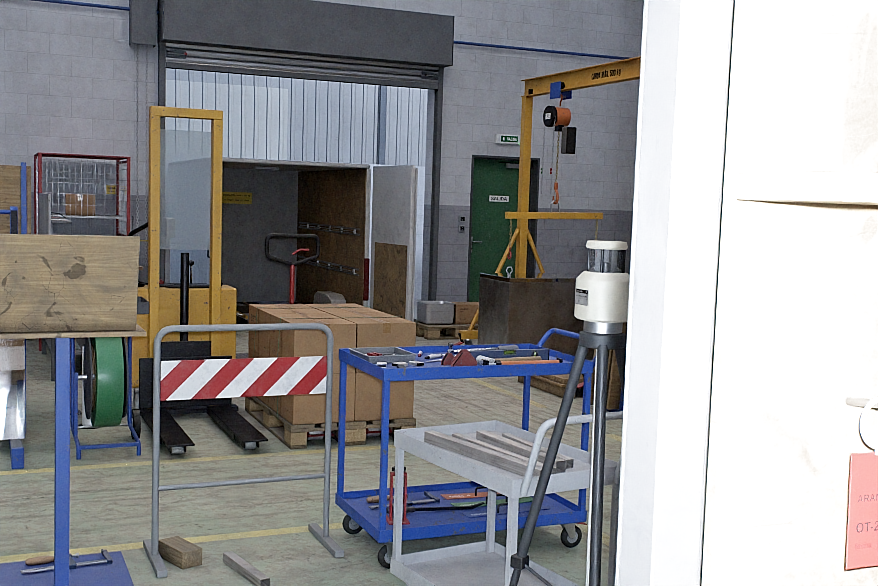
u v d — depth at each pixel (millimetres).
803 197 642
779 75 706
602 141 12952
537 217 9562
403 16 11430
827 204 733
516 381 8907
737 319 712
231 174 14594
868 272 753
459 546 4032
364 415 6433
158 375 4219
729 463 721
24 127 10369
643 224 727
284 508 5072
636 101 13087
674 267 705
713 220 713
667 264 703
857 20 727
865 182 619
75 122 10547
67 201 9814
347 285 12964
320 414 6320
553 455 2847
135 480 5486
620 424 7287
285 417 6408
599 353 2686
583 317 2704
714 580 726
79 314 3821
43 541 4503
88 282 3794
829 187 623
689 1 689
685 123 697
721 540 725
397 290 11793
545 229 12759
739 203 703
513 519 3221
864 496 728
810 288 734
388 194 11937
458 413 7479
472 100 12215
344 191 13047
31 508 4959
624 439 751
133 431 6154
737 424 720
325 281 13801
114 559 4272
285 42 10952
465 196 12299
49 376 8443
